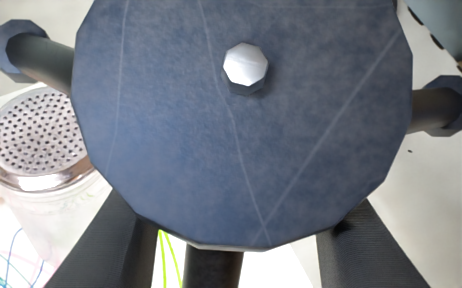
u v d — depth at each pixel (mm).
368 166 91
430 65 533
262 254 456
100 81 92
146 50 92
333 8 94
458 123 229
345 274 89
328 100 92
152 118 91
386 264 89
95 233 95
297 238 89
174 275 452
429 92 213
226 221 89
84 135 90
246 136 91
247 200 89
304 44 93
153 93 91
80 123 91
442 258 448
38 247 443
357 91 92
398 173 484
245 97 92
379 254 90
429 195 473
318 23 94
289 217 89
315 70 93
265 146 91
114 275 87
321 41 93
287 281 445
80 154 387
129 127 91
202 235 89
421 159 489
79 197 393
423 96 205
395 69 93
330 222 89
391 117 92
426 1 1080
